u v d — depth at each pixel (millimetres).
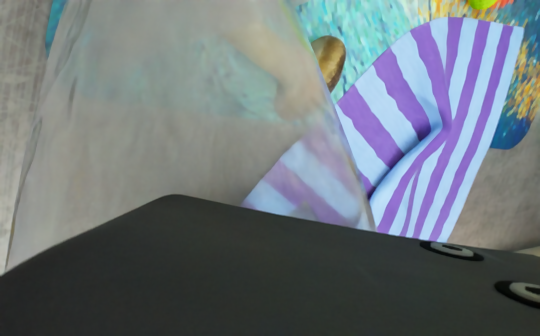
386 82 237
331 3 206
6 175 174
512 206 364
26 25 157
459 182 306
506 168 334
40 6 157
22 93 165
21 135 171
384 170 265
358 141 245
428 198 296
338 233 55
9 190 176
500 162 326
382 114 244
